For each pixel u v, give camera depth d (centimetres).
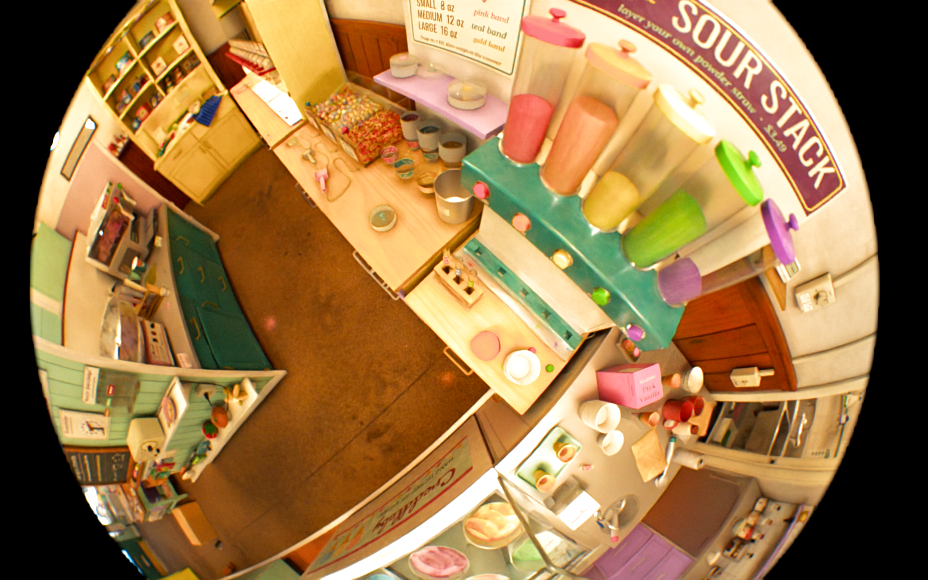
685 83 18.5
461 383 155.1
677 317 37.9
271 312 166.4
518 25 34.8
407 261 86.1
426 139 83.0
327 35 75.2
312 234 184.8
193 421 85.5
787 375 26.5
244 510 113.5
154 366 50.5
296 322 164.7
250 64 78.0
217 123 149.4
